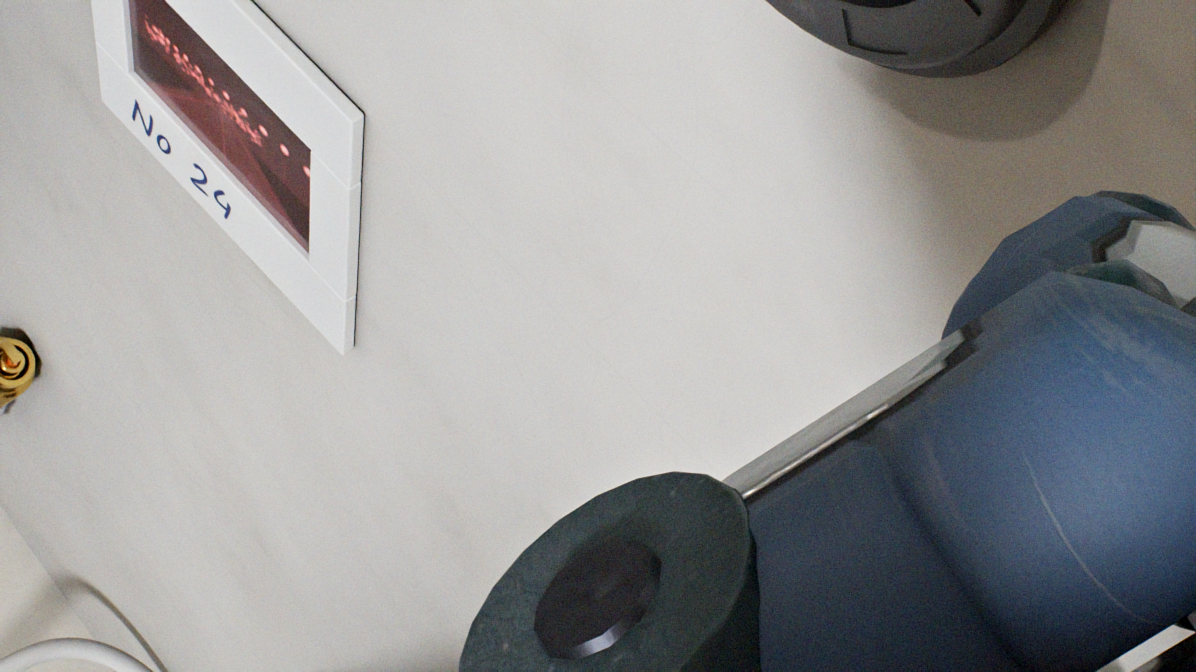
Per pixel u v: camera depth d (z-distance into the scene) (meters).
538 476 0.302
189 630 0.468
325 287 0.314
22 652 0.483
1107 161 0.187
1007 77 0.190
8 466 0.506
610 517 0.103
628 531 0.101
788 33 0.209
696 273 0.244
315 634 0.408
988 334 0.098
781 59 0.212
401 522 0.347
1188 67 0.174
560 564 0.102
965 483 0.094
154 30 0.313
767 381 0.245
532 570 0.103
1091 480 0.093
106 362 0.413
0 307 0.445
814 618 0.095
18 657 0.482
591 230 0.256
